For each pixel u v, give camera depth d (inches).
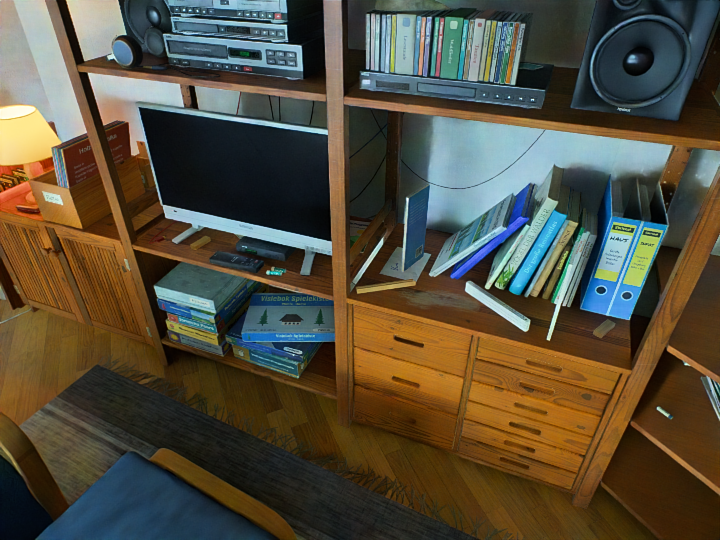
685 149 54.73
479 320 57.15
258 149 60.68
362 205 81.15
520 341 54.30
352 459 70.87
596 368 52.48
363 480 68.22
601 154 63.19
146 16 60.26
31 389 81.53
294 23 49.98
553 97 46.58
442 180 73.42
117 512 48.08
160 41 58.77
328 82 46.74
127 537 46.08
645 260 52.68
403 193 77.07
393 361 63.68
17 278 91.40
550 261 57.30
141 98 86.76
